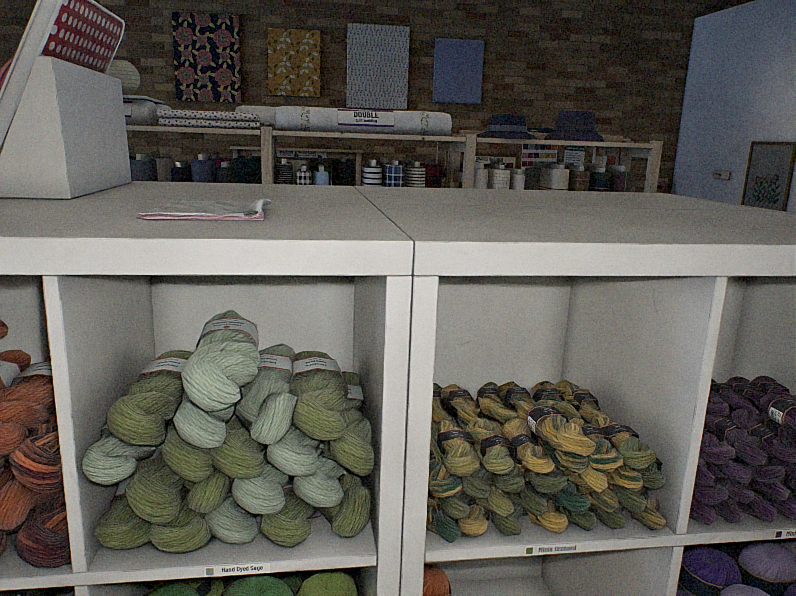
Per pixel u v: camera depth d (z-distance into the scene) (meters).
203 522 0.735
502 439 0.806
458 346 1.118
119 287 0.834
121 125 1.227
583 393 0.966
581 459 0.775
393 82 5.787
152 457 0.754
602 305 1.002
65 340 0.641
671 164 6.402
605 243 0.696
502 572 1.249
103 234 0.638
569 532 0.808
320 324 1.072
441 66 5.814
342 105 5.804
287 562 0.737
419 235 0.704
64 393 0.653
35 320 1.003
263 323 1.057
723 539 0.822
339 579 0.933
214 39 5.486
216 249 0.637
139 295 0.939
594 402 0.961
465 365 1.129
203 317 1.040
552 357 1.150
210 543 0.762
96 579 0.708
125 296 0.863
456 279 1.087
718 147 5.738
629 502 0.796
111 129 1.161
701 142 5.980
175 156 5.703
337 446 0.729
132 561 0.726
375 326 0.766
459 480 0.765
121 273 0.629
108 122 1.144
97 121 1.082
